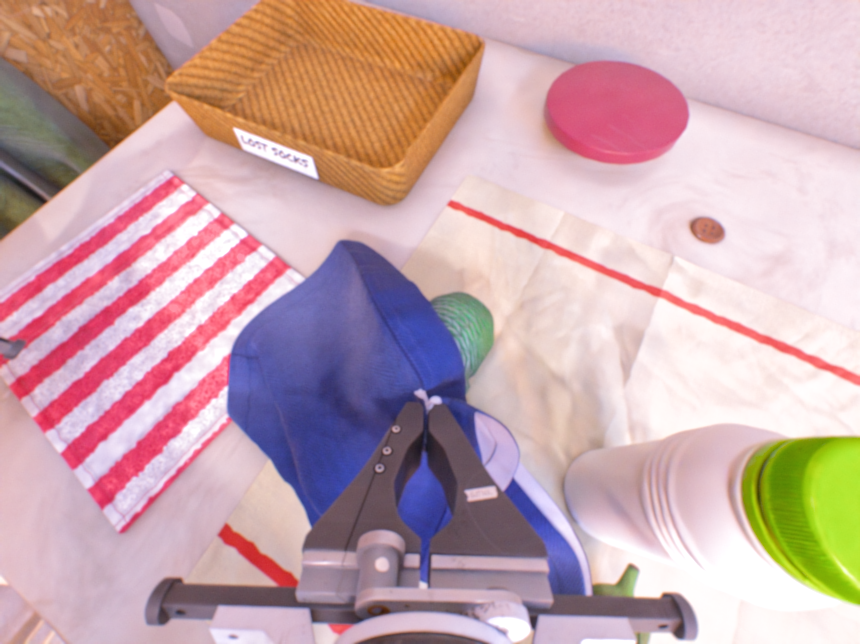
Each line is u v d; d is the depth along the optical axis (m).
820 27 0.309
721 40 0.347
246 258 0.327
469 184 0.356
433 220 0.341
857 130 0.348
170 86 0.353
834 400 0.261
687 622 0.120
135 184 0.374
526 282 0.309
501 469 0.212
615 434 0.257
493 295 0.306
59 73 0.727
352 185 0.335
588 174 0.356
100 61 0.772
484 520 0.140
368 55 0.431
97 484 0.255
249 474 0.257
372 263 0.261
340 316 0.280
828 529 0.085
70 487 0.258
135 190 0.370
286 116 0.399
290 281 0.315
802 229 0.321
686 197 0.340
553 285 0.307
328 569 0.125
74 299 0.316
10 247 0.347
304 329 0.290
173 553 0.239
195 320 0.303
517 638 0.107
